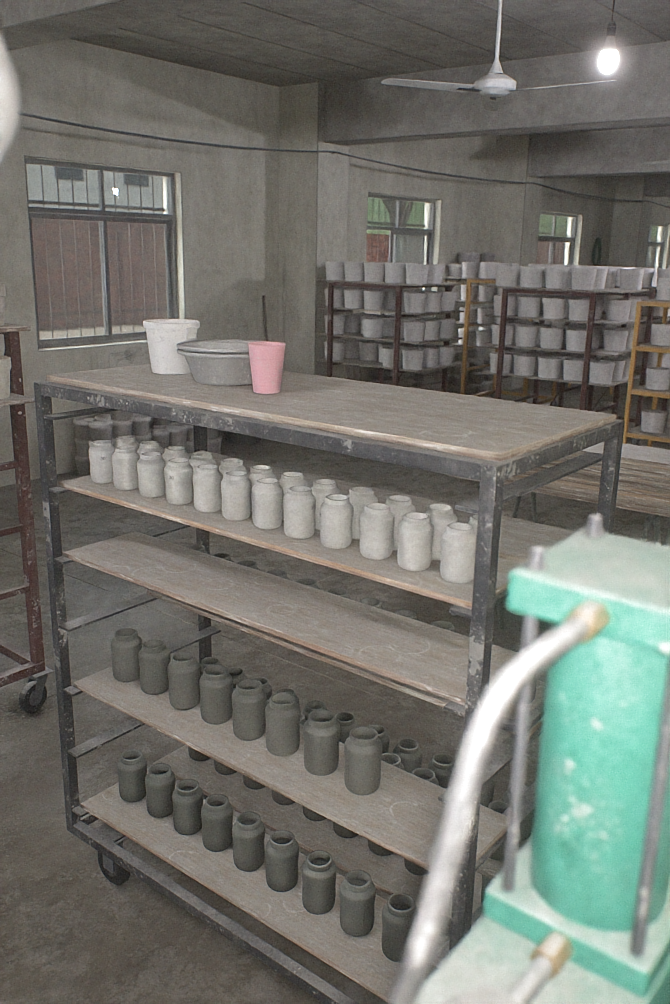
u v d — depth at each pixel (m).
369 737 1.969
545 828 0.649
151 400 1.968
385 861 2.302
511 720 1.531
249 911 2.124
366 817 1.867
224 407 1.834
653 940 0.625
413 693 2.017
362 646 1.796
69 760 2.473
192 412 1.854
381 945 2.024
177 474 2.048
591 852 0.621
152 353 2.259
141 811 2.485
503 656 1.765
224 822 2.296
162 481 2.132
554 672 0.624
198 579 2.140
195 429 2.645
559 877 0.642
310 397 1.960
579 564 0.613
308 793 1.945
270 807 2.515
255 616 1.932
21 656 3.523
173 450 2.172
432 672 1.692
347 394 2.011
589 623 0.542
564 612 0.581
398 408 1.846
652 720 0.586
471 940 0.655
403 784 1.985
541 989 0.612
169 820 2.449
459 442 1.528
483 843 1.793
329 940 2.035
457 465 1.473
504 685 0.469
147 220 7.493
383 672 1.702
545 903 0.658
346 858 2.311
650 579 0.588
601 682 0.588
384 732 2.328
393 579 1.639
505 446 1.504
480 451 1.475
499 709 0.461
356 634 1.852
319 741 1.974
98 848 2.459
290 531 1.844
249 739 2.138
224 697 2.195
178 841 2.363
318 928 2.070
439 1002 0.600
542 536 1.905
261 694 2.132
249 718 2.121
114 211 7.168
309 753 1.995
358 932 2.034
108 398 2.021
